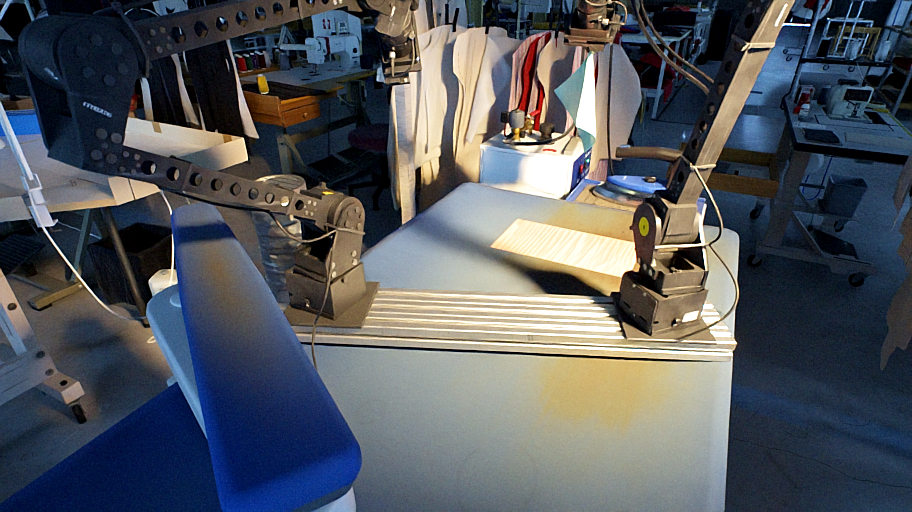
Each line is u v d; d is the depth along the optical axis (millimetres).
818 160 3027
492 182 1638
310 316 834
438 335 824
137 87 3509
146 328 2374
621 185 1388
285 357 534
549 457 662
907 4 10646
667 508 595
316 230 817
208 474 633
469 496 611
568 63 2200
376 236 3243
